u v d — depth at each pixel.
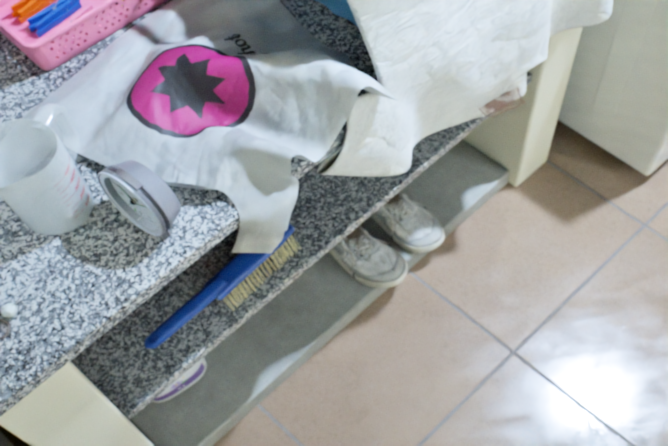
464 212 2.055
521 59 1.388
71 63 1.293
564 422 1.865
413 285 2.028
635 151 2.059
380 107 1.225
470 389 1.906
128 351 1.510
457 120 1.434
